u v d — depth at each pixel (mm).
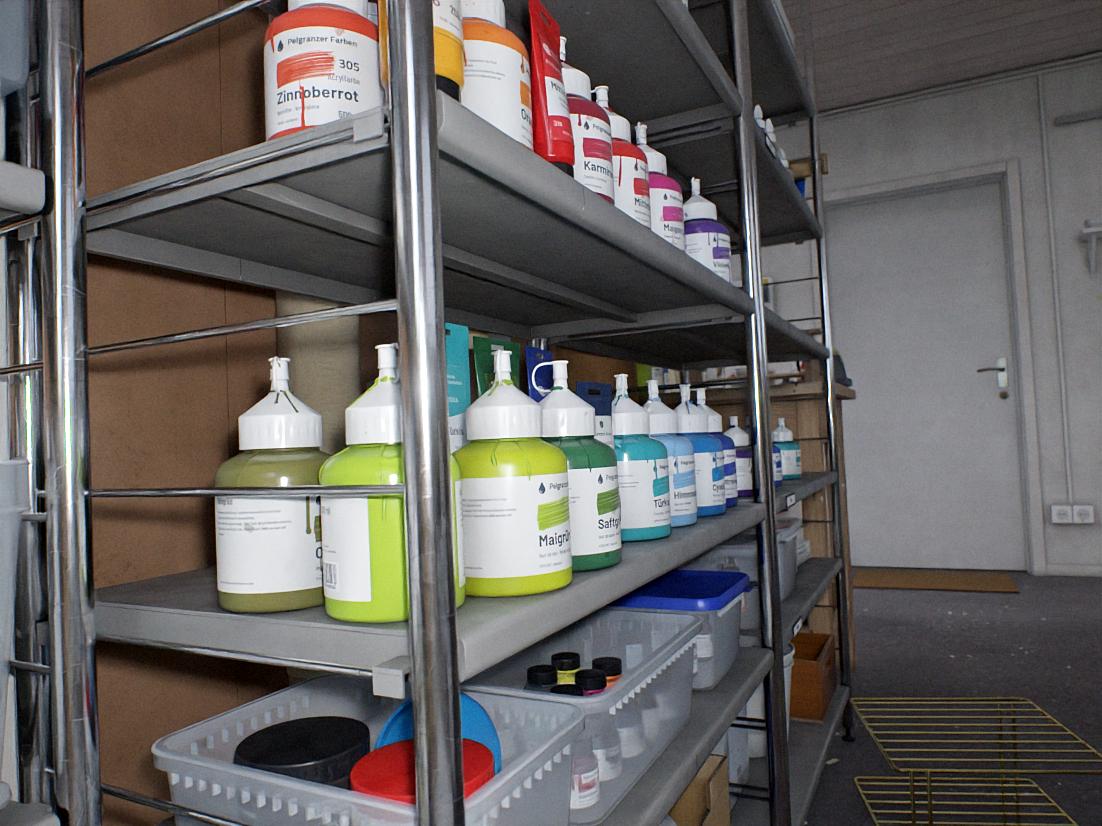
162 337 491
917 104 3923
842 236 4160
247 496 483
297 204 558
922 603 3202
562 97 603
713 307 1130
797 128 4199
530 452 511
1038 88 3670
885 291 4057
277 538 483
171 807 483
